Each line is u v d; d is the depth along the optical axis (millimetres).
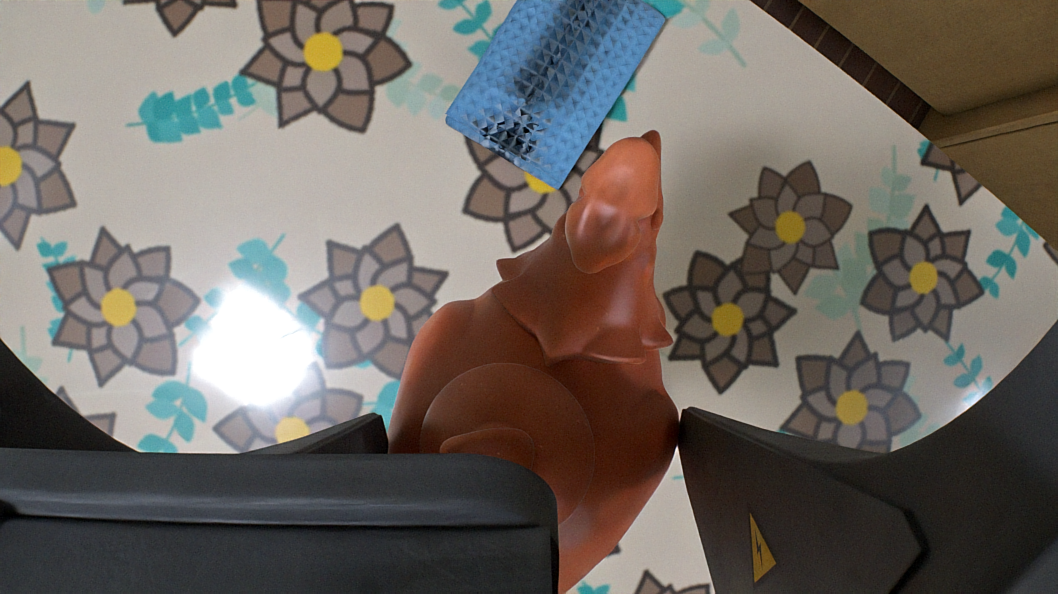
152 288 320
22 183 311
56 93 310
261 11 316
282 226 323
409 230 328
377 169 325
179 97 315
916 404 355
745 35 335
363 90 322
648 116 333
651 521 347
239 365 326
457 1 323
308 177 323
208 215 320
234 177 320
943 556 59
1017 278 355
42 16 307
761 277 343
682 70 333
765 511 101
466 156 328
